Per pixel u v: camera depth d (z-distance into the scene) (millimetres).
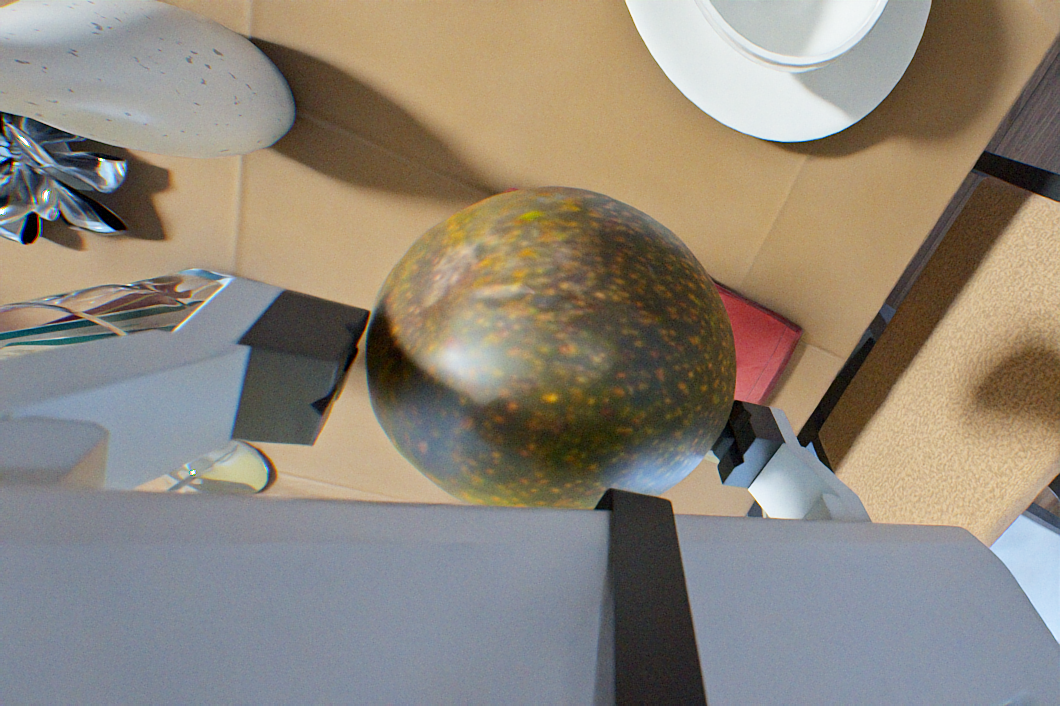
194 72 181
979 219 440
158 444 56
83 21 161
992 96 288
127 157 228
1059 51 975
